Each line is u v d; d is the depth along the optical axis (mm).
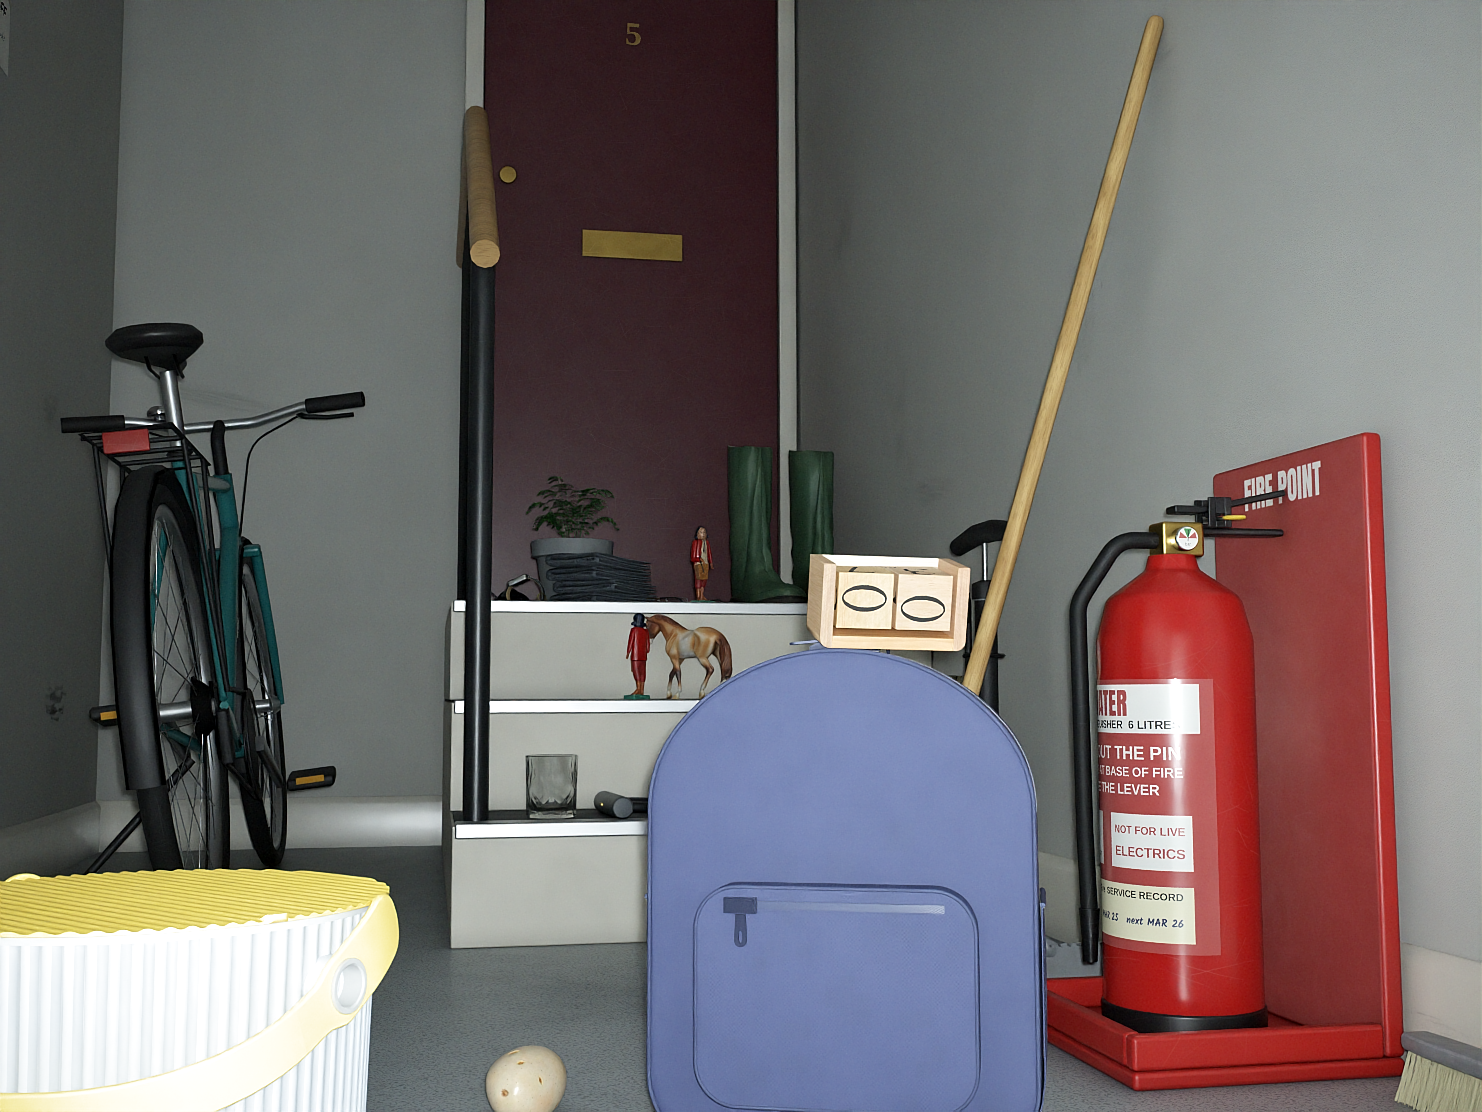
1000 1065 1178
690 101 4030
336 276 3840
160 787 1982
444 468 3852
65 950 718
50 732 3174
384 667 3780
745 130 4054
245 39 3846
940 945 1167
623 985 1931
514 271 3897
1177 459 1973
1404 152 1520
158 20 3807
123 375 3717
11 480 2848
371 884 890
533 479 3861
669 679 2779
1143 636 1550
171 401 2570
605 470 3899
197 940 739
